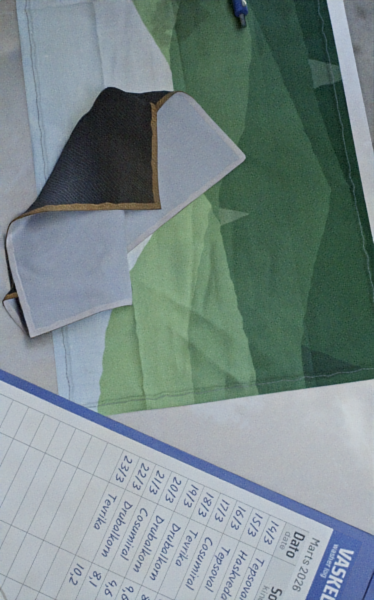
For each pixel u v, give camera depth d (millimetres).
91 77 870
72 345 811
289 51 879
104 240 814
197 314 819
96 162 825
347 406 802
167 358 809
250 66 875
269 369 808
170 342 813
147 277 826
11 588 757
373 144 1840
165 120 859
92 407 798
